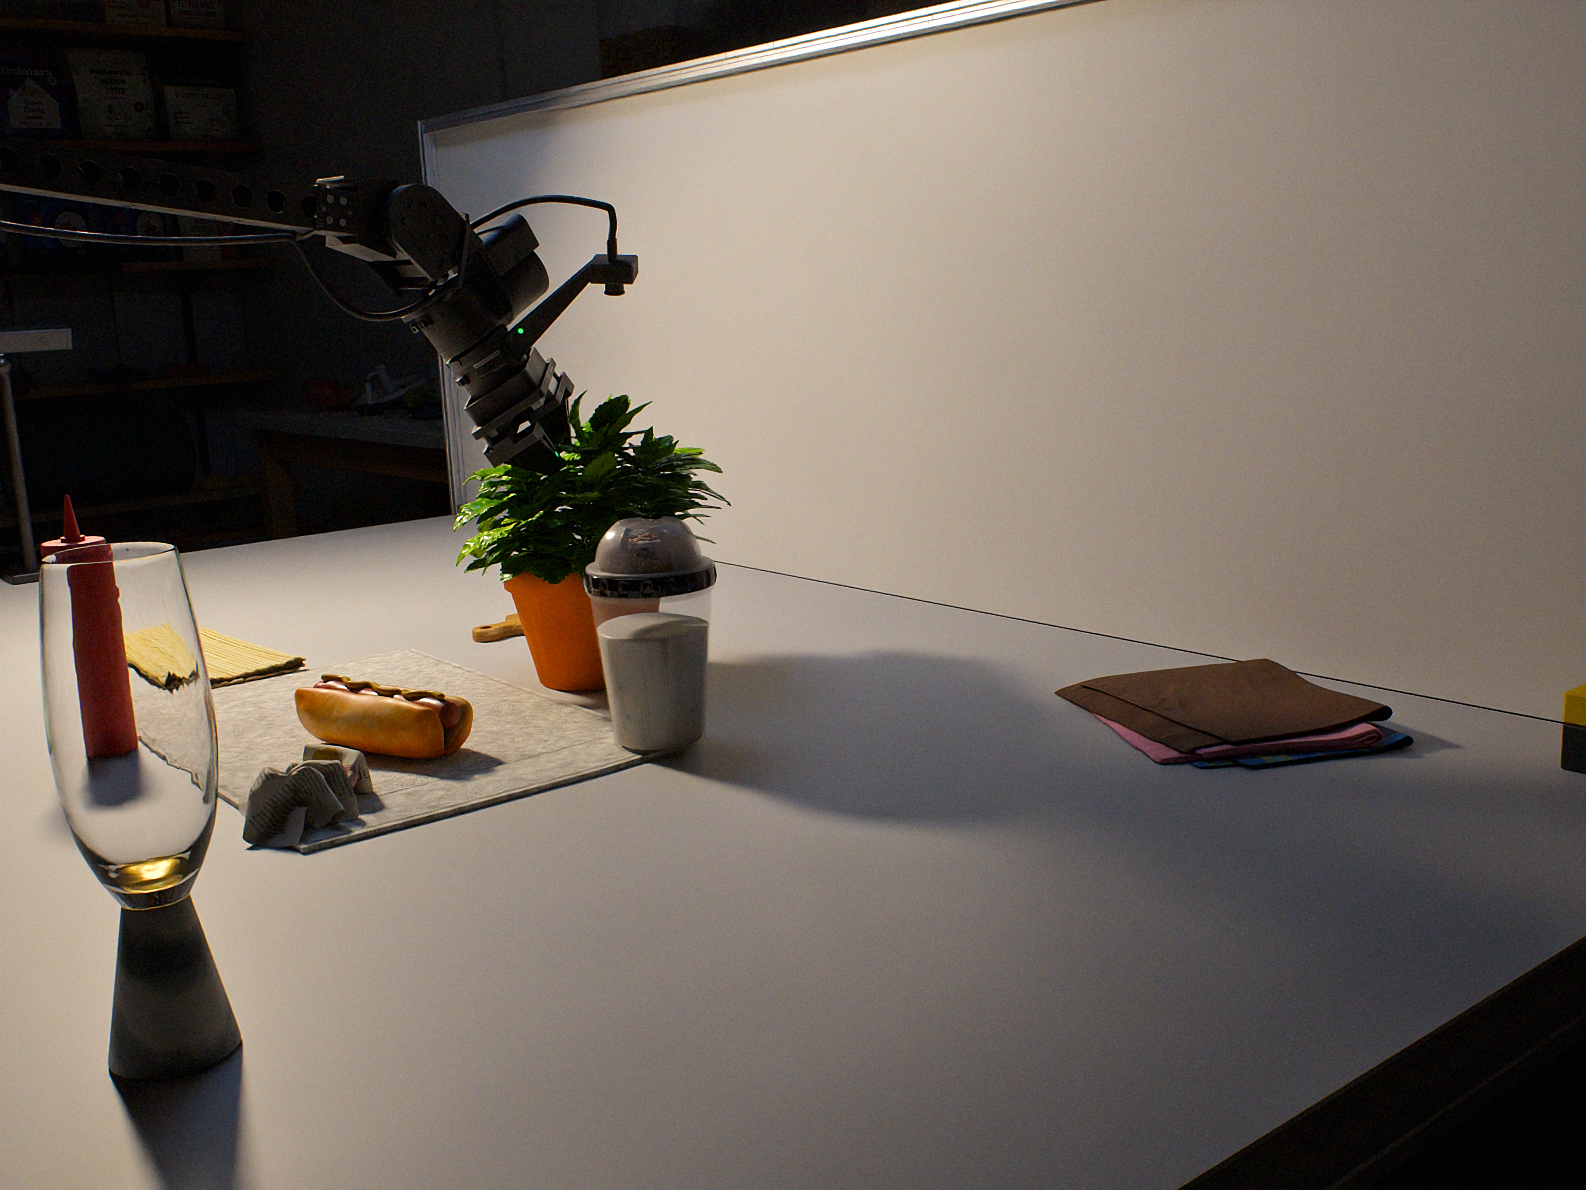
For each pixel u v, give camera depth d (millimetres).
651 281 1969
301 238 1212
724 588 1789
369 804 1081
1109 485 1452
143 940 717
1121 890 888
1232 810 1007
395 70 4105
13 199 4627
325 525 4898
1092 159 1407
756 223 1790
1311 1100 660
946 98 1532
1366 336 1229
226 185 1141
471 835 1023
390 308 4341
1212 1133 639
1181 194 1340
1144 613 1445
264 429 3756
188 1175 642
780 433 1818
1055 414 1489
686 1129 659
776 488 1840
